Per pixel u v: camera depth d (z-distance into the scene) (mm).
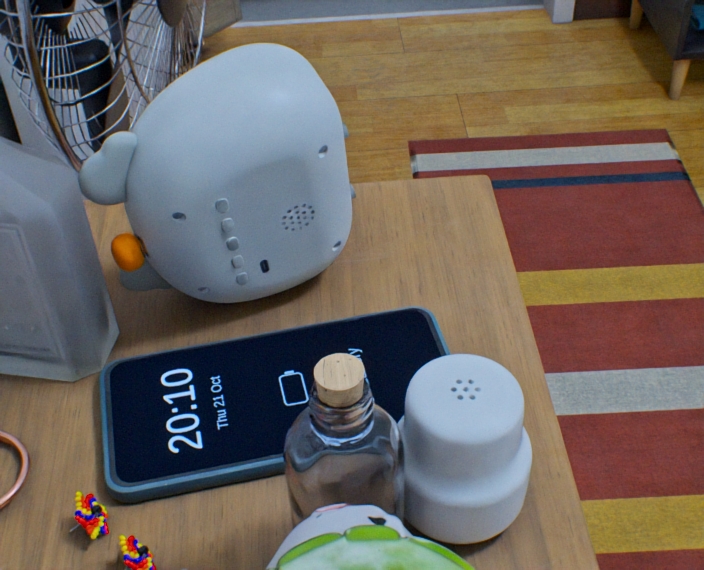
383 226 504
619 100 2140
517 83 2203
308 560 185
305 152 394
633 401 1522
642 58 2264
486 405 333
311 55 2322
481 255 486
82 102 797
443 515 347
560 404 1522
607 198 1887
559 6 2363
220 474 385
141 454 392
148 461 389
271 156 388
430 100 2165
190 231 400
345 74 2255
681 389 1536
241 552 369
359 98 2180
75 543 374
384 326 439
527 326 450
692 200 1874
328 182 415
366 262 485
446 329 450
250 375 421
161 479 383
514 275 476
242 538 373
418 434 336
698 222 1827
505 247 490
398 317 443
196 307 465
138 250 412
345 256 488
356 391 295
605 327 1639
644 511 1377
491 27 2390
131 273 441
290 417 403
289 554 189
